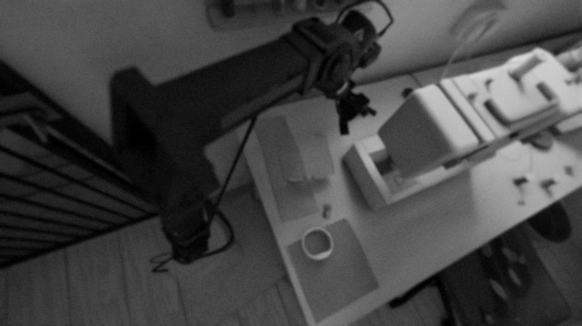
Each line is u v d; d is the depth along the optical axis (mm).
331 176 619
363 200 606
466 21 700
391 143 448
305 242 539
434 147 361
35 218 726
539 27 1006
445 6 638
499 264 870
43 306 970
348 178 625
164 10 375
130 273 1064
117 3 342
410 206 622
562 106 413
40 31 336
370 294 518
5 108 375
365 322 1140
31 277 1001
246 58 230
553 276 1402
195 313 1034
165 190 194
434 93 369
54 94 426
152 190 206
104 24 359
